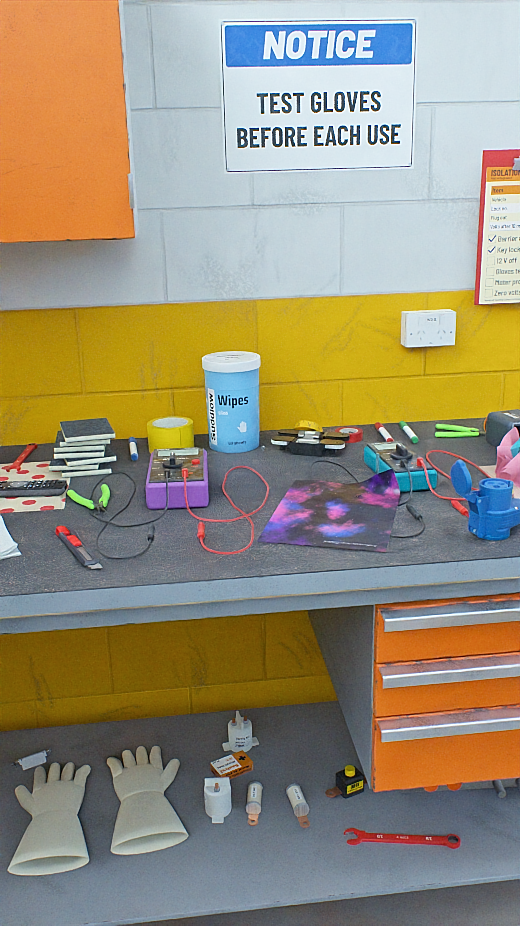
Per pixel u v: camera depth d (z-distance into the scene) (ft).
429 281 6.409
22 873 5.389
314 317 6.397
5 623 4.220
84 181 4.985
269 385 6.526
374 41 5.826
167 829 5.567
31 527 4.823
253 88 5.834
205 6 5.643
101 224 5.073
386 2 5.761
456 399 6.738
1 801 6.053
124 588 4.107
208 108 5.846
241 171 5.998
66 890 5.281
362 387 6.616
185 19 5.654
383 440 6.189
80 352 6.280
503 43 5.930
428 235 6.297
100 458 5.604
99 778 6.257
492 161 6.077
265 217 6.122
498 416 5.872
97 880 5.349
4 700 7.138
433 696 4.634
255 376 5.903
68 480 5.543
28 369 6.276
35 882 5.348
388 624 4.341
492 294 6.385
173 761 6.312
